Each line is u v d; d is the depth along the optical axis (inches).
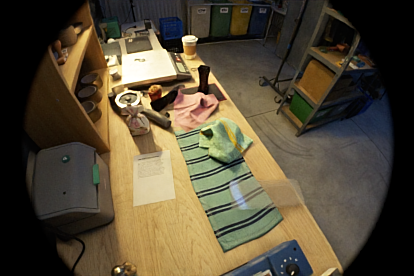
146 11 97.71
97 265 14.24
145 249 15.68
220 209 18.49
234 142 22.69
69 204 12.25
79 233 15.85
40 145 16.63
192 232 16.99
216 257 15.67
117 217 17.33
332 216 51.99
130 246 15.72
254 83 96.34
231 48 124.27
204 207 18.53
